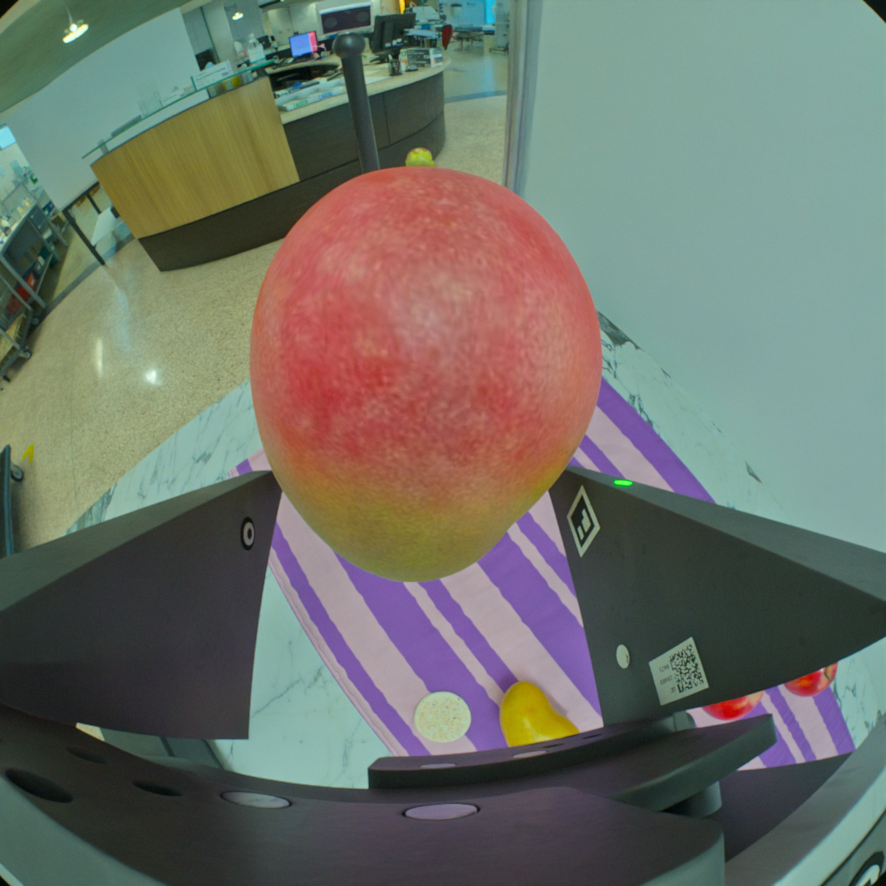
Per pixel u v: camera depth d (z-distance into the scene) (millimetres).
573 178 361
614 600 70
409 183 52
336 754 275
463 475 64
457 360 51
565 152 341
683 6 98
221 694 54
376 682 307
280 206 1682
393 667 313
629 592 65
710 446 390
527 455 65
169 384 1473
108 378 1541
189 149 1155
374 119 1521
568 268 61
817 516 292
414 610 336
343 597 343
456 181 54
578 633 318
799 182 149
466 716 288
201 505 59
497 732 282
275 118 1215
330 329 50
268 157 1388
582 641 314
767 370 291
